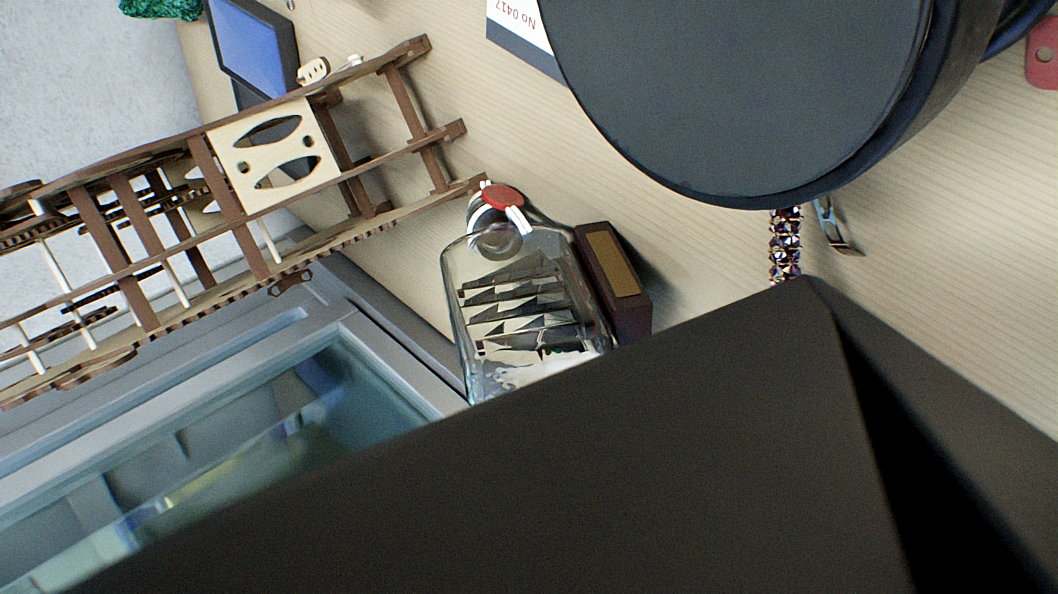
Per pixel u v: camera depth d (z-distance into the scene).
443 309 0.611
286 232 0.727
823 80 0.172
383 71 0.492
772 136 0.187
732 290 0.385
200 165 0.425
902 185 0.298
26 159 0.714
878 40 0.159
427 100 0.500
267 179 0.555
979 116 0.268
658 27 0.197
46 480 0.536
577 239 0.420
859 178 0.310
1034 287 0.280
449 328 0.618
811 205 0.331
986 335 0.301
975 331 0.304
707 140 0.202
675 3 0.190
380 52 0.514
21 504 0.531
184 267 0.687
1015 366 0.298
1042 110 0.253
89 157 0.752
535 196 0.464
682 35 0.193
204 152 0.426
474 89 0.460
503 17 0.406
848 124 0.172
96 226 0.411
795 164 0.186
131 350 0.404
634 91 0.212
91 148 0.749
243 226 0.437
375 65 0.463
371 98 0.547
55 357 0.612
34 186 0.380
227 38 0.639
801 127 0.181
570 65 0.225
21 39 0.665
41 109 0.702
